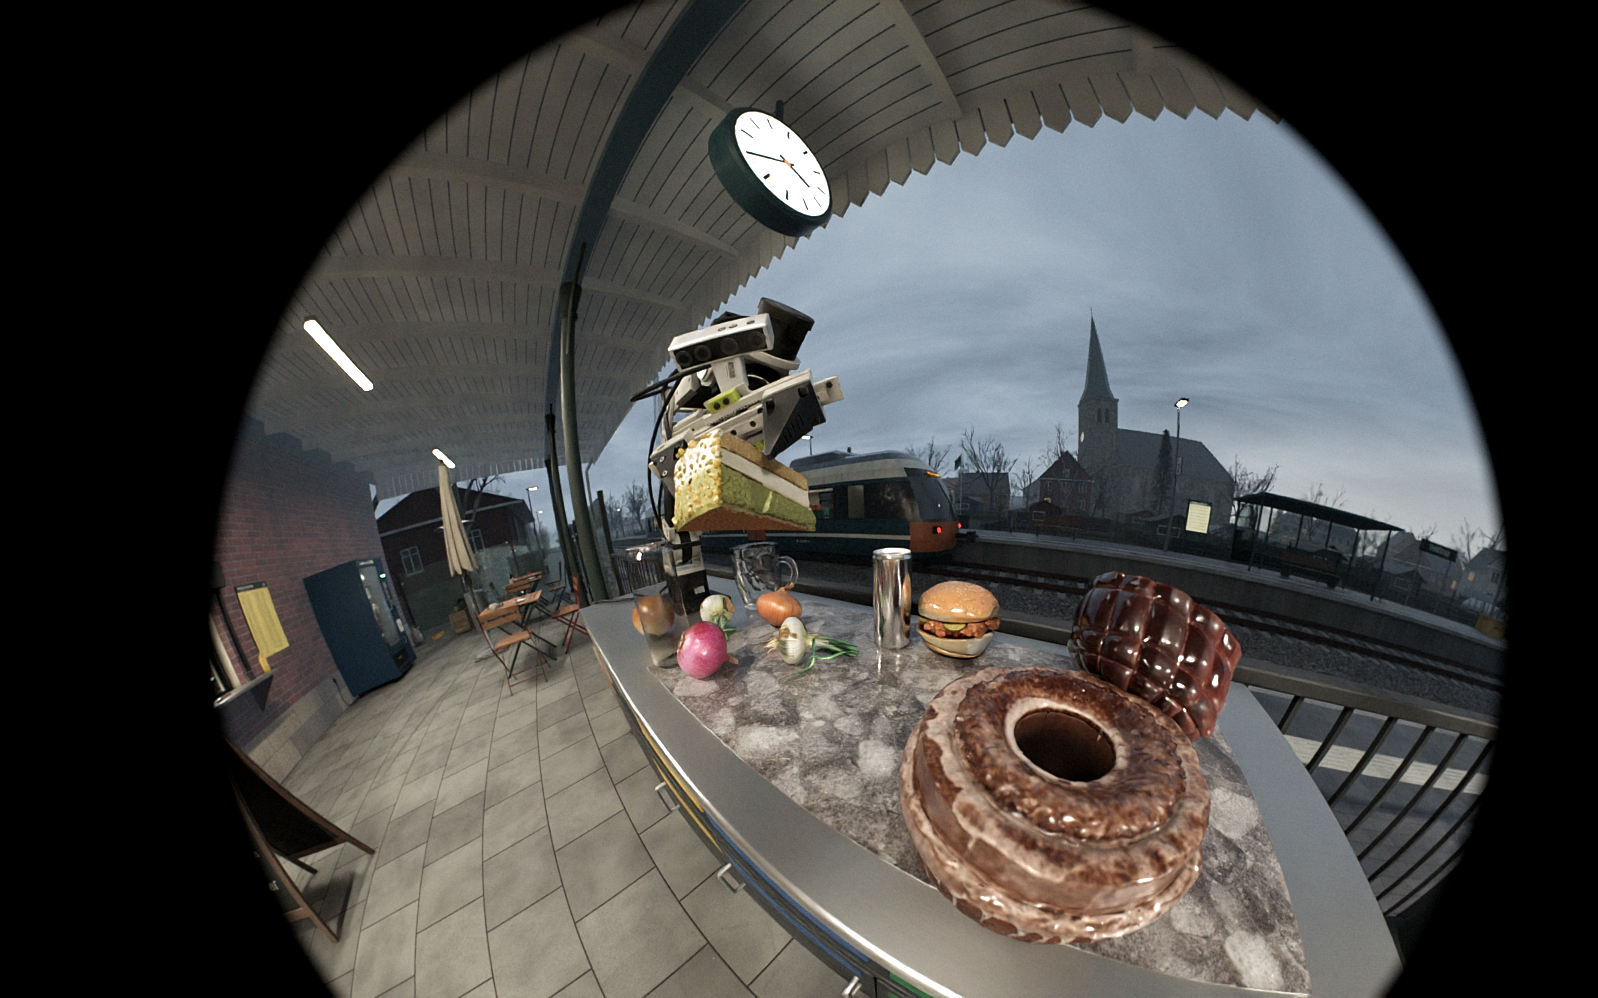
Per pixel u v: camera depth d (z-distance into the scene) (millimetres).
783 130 415
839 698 308
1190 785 88
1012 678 183
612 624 553
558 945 446
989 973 84
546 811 930
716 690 325
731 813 181
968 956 94
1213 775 144
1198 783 87
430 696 1525
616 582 2240
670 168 597
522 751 1244
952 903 110
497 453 3771
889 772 214
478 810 781
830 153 701
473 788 881
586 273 1155
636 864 825
